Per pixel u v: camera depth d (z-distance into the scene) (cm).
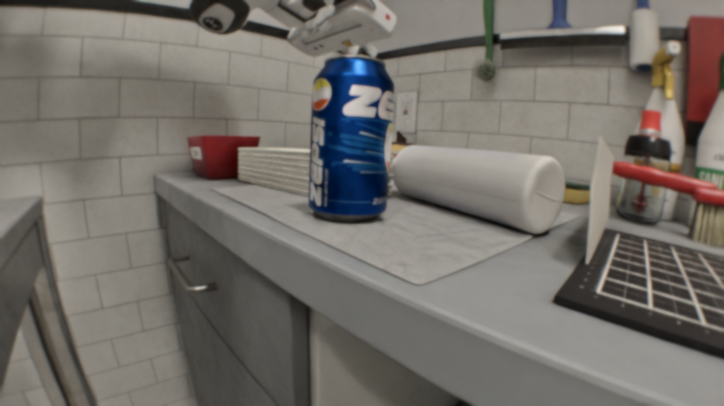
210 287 36.7
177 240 52.0
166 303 63.2
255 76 66.9
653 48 36.2
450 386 11.4
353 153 21.6
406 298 12.7
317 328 25.1
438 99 75.2
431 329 11.9
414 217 27.3
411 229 23.2
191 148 50.5
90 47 42.2
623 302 11.1
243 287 30.5
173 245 55.6
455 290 13.4
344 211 22.5
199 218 32.4
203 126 61.7
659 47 38.5
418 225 24.5
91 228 49.7
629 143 33.0
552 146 57.3
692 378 6.4
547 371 8.6
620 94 45.8
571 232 25.5
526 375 9.1
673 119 33.5
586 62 49.1
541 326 10.4
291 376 25.7
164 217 59.9
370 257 16.8
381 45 85.6
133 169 53.6
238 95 65.4
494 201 23.7
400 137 77.7
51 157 42.2
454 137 73.7
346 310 15.5
